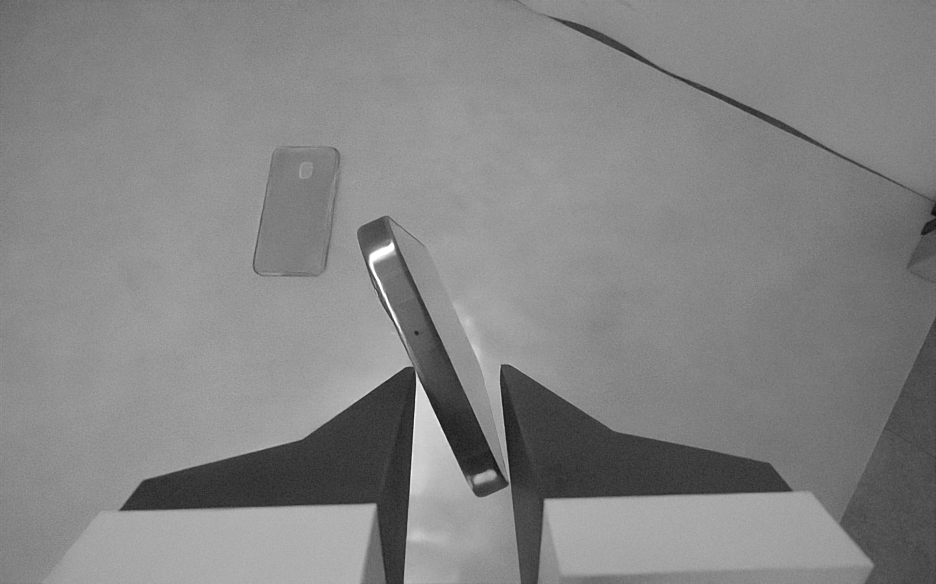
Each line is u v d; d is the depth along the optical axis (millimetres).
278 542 59
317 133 513
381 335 442
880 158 448
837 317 422
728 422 402
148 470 419
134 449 425
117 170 514
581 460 76
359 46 545
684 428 402
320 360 439
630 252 452
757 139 479
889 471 1200
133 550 59
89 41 572
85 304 470
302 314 453
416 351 103
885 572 1136
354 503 68
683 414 406
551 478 72
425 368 103
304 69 540
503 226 468
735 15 424
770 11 405
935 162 420
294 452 80
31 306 473
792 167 468
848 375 407
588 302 440
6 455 430
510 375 117
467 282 453
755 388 409
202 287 468
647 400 411
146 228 491
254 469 75
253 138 516
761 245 446
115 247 487
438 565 383
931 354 1277
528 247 460
